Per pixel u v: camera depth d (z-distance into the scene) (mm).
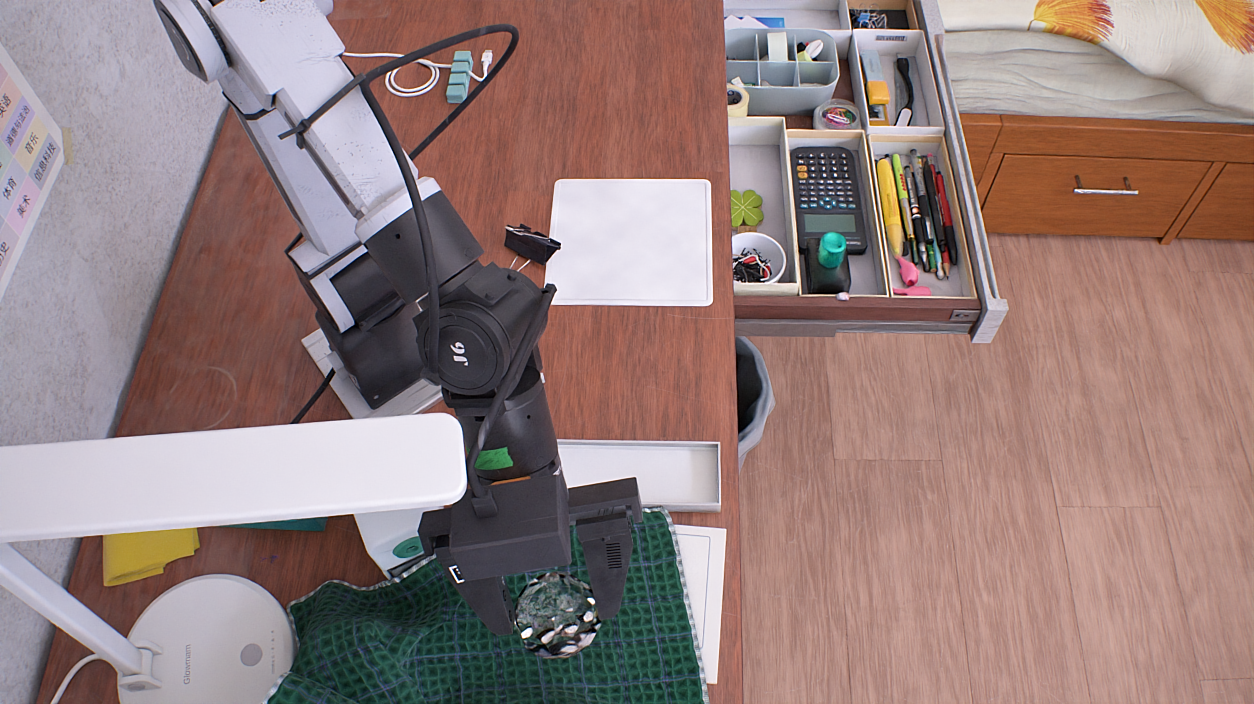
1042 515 1574
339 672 675
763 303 1011
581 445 840
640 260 953
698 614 761
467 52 1105
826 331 1033
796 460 1649
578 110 1069
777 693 1445
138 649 714
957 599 1508
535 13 1163
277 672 735
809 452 1656
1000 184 1734
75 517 447
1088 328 1763
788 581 1537
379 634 691
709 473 829
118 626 777
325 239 727
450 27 1157
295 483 475
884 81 1182
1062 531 1558
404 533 697
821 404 1704
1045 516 1573
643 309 924
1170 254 1847
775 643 1486
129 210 919
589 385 882
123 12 887
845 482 1623
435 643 746
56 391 805
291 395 890
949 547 1554
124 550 800
